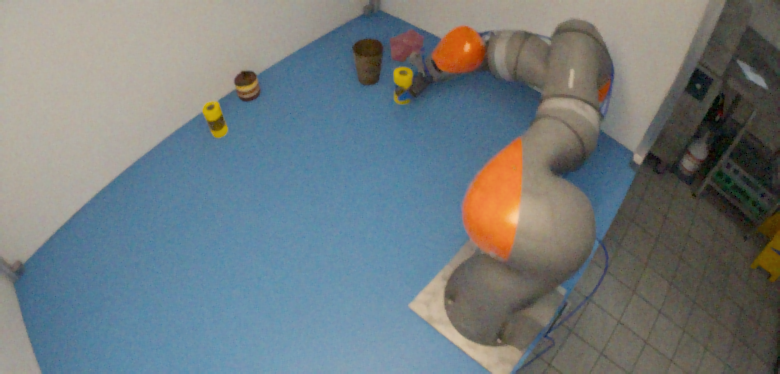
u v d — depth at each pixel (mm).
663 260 1920
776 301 1667
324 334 921
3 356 603
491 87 1445
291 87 1437
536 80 934
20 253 936
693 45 857
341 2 1602
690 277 1843
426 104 1383
